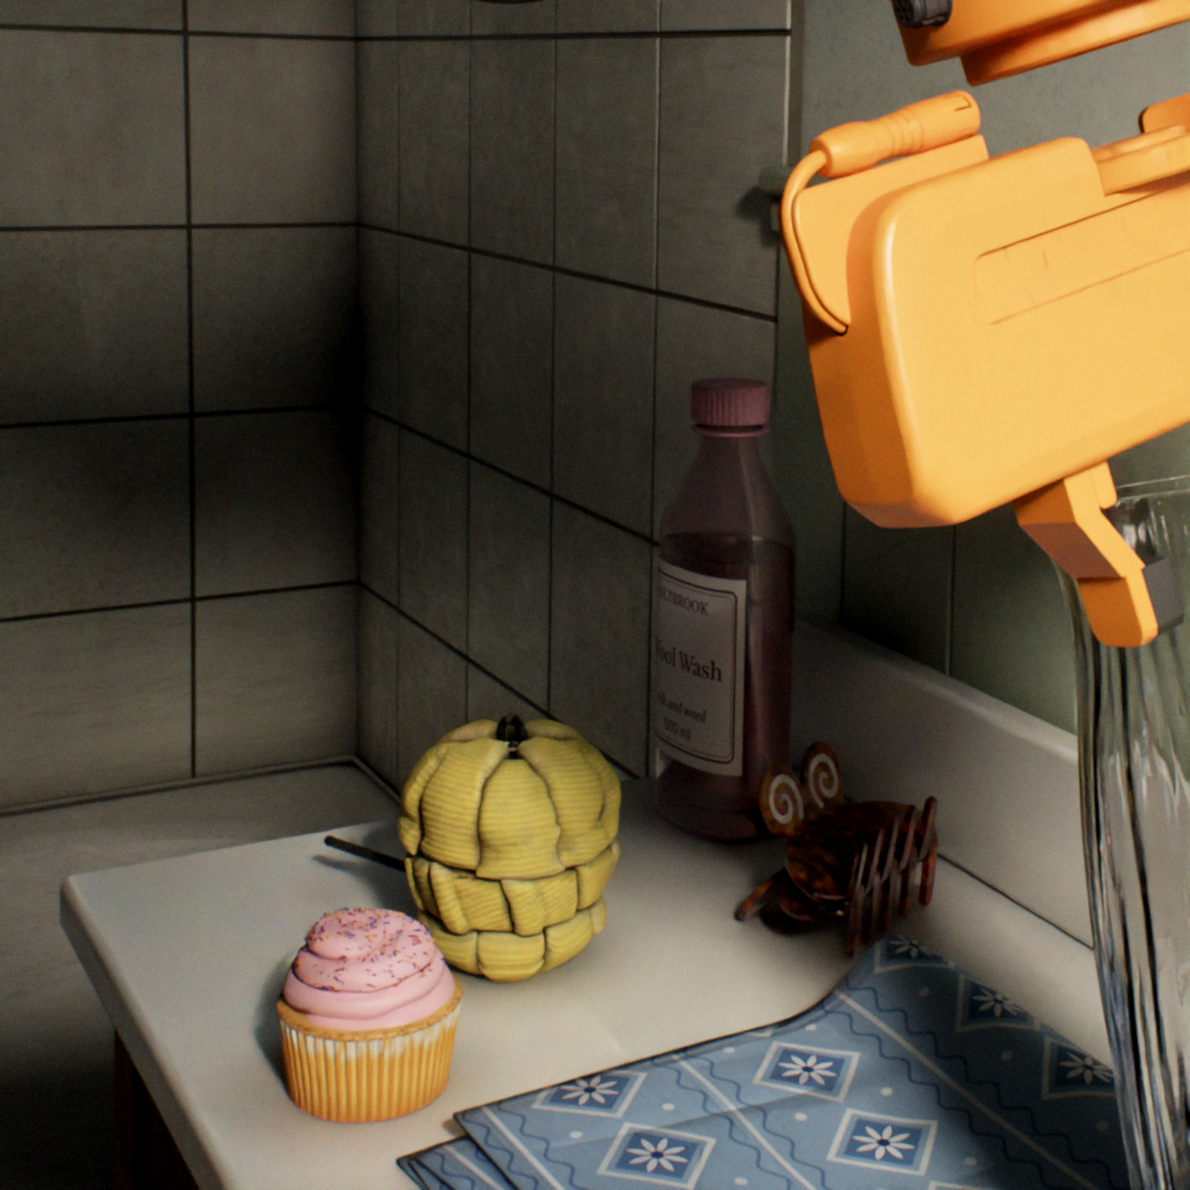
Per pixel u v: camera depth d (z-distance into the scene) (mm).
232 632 1711
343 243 1713
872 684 970
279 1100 705
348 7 1691
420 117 1570
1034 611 904
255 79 1662
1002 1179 647
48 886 1579
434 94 1542
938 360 450
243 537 1705
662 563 955
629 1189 632
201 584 1693
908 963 748
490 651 1491
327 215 1704
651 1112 677
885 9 1012
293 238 1692
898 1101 691
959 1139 669
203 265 1661
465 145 1491
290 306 1698
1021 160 470
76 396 1627
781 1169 650
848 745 992
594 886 798
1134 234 488
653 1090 691
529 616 1423
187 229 1653
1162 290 488
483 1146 655
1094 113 873
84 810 1645
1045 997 793
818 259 453
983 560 936
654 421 1241
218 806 1655
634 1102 683
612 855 812
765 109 1101
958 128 476
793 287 1076
